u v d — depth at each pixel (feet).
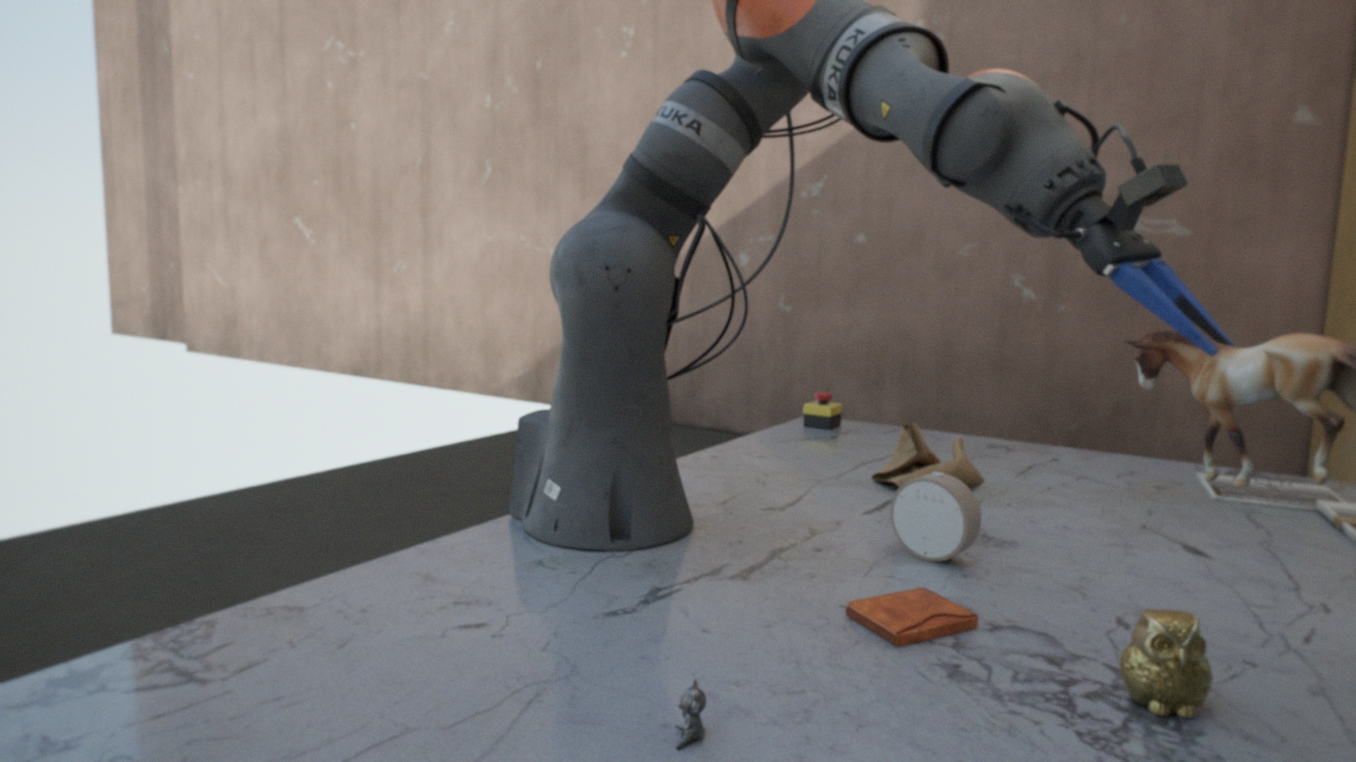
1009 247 16.721
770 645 2.723
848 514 4.202
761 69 3.746
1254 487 4.853
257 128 29.944
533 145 23.097
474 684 2.420
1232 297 14.785
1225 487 4.836
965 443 6.010
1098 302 15.949
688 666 2.566
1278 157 14.241
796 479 4.870
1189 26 14.746
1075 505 4.464
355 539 12.089
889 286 18.112
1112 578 3.397
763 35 3.440
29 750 2.038
